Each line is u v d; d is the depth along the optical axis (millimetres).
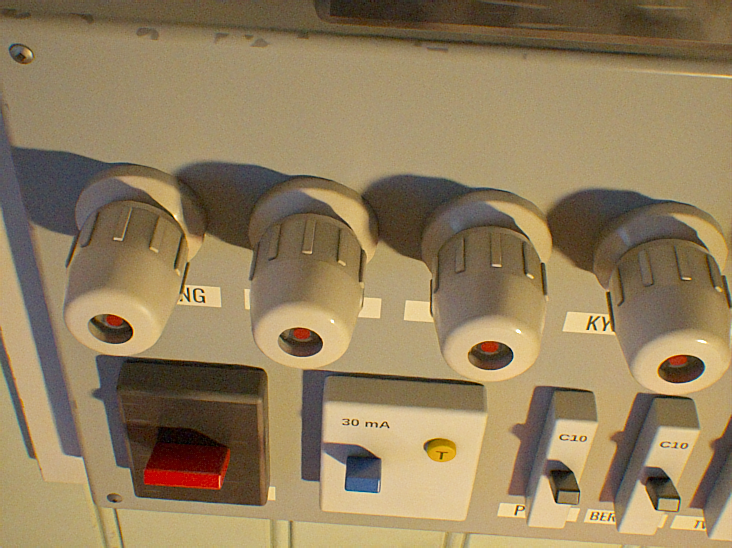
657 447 479
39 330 525
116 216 390
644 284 383
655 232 400
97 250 379
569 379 477
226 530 677
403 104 377
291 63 367
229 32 362
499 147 388
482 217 399
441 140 387
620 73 363
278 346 381
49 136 395
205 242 429
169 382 474
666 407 477
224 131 389
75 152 400
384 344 467
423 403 472
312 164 398
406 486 511
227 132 389
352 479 477
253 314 379
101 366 488
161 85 376
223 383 475
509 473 530
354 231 406
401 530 666
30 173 408
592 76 364
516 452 517
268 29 362
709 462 515
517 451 517
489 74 366
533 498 514
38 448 596
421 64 364
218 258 435
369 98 375
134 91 379
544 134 382
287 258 380
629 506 513
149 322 377
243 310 456
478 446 486
